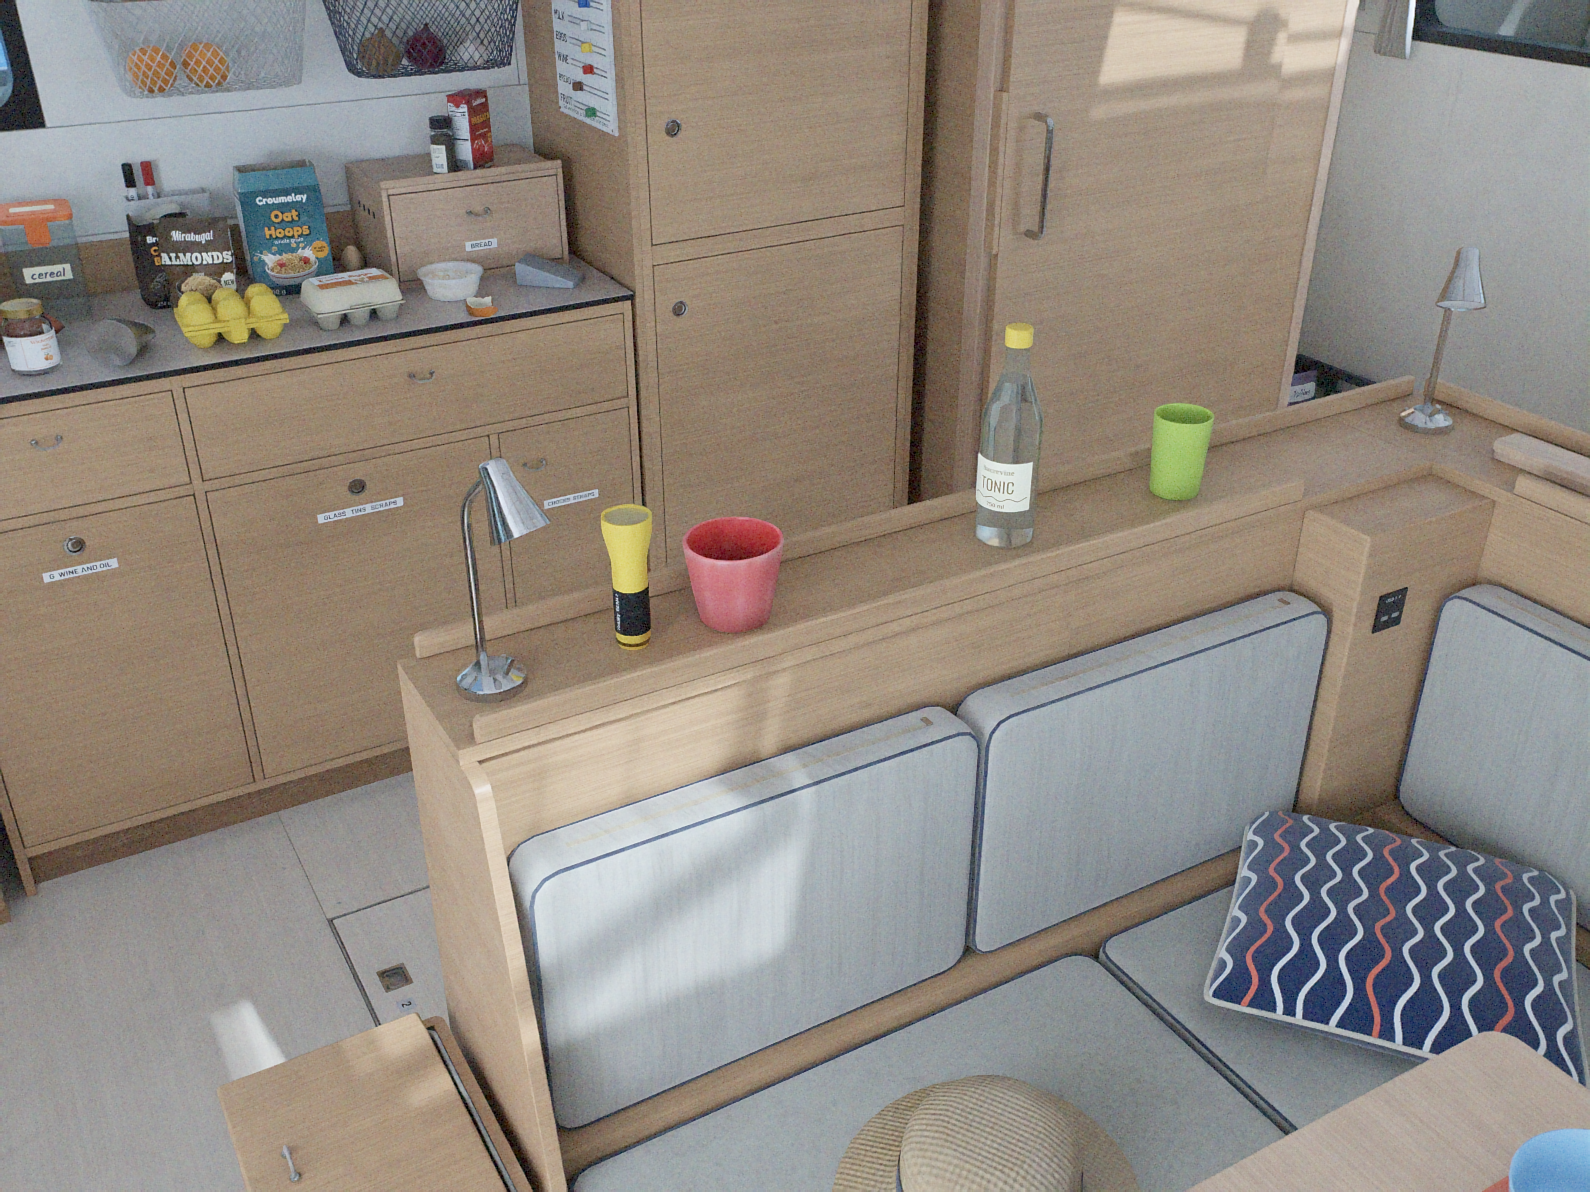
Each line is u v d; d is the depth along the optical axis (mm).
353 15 2764
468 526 1461
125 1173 2154
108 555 2489
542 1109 1529
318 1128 1610
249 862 2751
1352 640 1943
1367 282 4159
